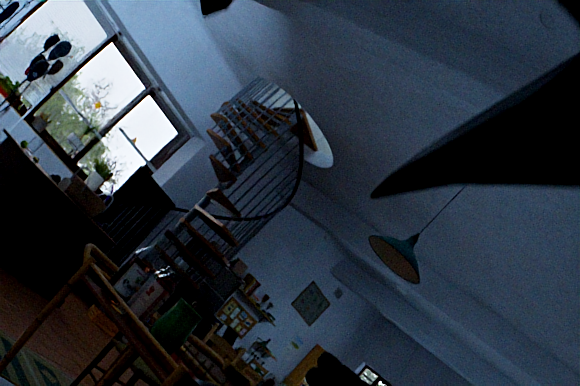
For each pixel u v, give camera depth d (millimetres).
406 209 6434
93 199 4545
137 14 5412
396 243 3374
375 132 5413
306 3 3646
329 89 5319
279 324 9774
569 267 4885
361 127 5531
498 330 7046
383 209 6937
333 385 193
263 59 5758
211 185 7401
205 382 130
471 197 5141
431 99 4289
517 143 115
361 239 7758
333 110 5646
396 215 6796
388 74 4402
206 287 7670
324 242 9584
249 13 5078
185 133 7176
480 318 7132
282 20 4784
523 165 119
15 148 3731
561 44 2923
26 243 4021
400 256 3516
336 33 3713
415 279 3602
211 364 2973
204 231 7697
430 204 5880
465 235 5887
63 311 4736
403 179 153
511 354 6913
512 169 122
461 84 3273
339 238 7880
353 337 11527
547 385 6718
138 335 1639
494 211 5049
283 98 7508
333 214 7969
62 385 3091
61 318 4453
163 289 1783
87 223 4444
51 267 4373
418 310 9482
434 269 7368
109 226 6286
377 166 6033
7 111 4888
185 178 7044
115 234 6489
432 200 5769
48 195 3953
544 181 118
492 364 8924
